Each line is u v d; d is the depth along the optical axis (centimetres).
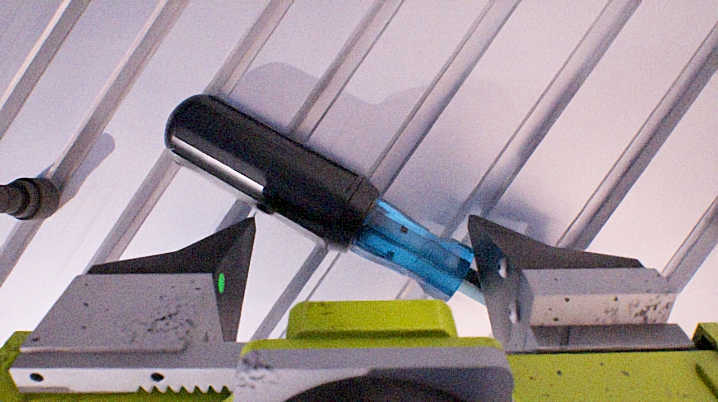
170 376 10.9
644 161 20.0
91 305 12.5
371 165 21.0
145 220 22.0
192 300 12.6
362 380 9.3
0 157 22.8
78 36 22.4
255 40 22.8
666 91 19.8
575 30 20.2
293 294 22.5
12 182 21.1
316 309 10.5
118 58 22.2
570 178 20.1
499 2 21.6
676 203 19.7
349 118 21.1
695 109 19.6
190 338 11.8
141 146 22.1
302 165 18.3
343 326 10.0
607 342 12.6
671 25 19.8
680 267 20.5
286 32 21.4
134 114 22.1
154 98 22.0
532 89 20.3
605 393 11.3
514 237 16.7
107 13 22.3
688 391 11.3
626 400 11.1
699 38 19.6
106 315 12.1
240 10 21.6
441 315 10.3
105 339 11.4
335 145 21.2
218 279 14.3
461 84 20.6
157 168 22.2
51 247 22.5
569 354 12.3
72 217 22.4
